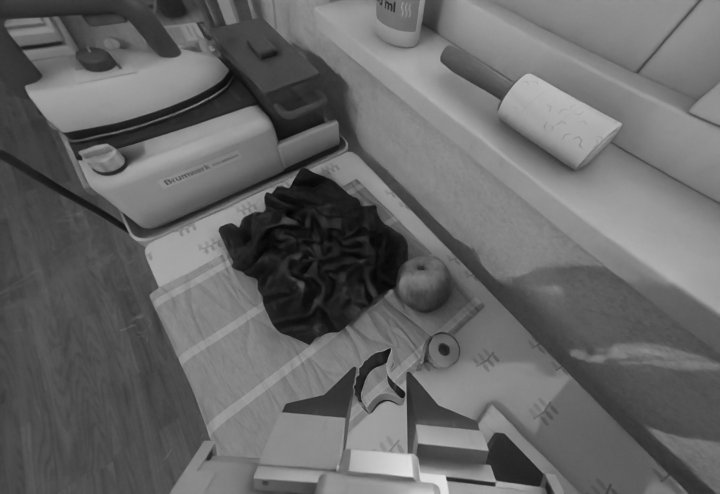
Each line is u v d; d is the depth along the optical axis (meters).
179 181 0.436
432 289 0.350
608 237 0.261
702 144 0.272
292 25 0.603
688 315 0.244
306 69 0.471
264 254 0.393
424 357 0.371
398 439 0.327
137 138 0.413
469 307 0.407
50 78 0.376
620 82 0.294
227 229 0.425
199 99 0.449
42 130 1.774
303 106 0.459
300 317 0.377
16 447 1.040
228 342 0.368
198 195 0.472
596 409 0.353
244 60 0.474
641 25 0.289
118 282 1.331
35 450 1.036
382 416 0.337
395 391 0.242
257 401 0.337
